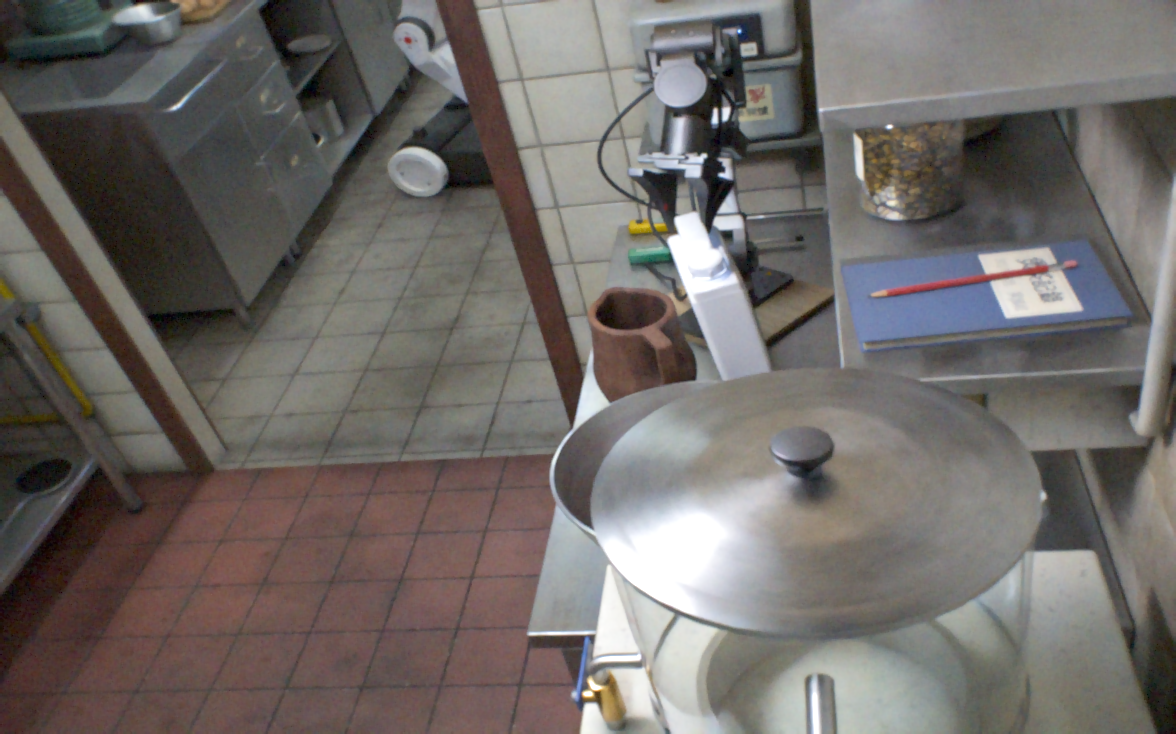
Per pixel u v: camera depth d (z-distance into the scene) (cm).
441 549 258.8
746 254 161.9
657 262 190.1
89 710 236.4
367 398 313.1
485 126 218.3
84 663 247.6
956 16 90.5
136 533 280.9
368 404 310.7
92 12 339.6
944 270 107.7
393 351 330.8
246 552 268.6
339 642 240.5
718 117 142.1
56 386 261.0
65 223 248.9
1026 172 123.2
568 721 214.8
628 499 74.9
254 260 351.7
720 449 76.3
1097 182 115.5
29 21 335.8
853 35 90.8
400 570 255.3
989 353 98.4
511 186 227.0
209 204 329.6
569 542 138.4
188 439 288.2
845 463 73.0
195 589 261.0
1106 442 103.0
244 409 318.1
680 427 80.0
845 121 81.0
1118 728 89.2
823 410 78.0
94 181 319.6
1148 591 109.6
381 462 288.7
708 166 144.5
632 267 190.0
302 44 432.6
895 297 105.3
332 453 295.0
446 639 236.4
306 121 432.8
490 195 405.7
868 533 68.0
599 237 234.9
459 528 263.6
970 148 129.7
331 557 262.5
